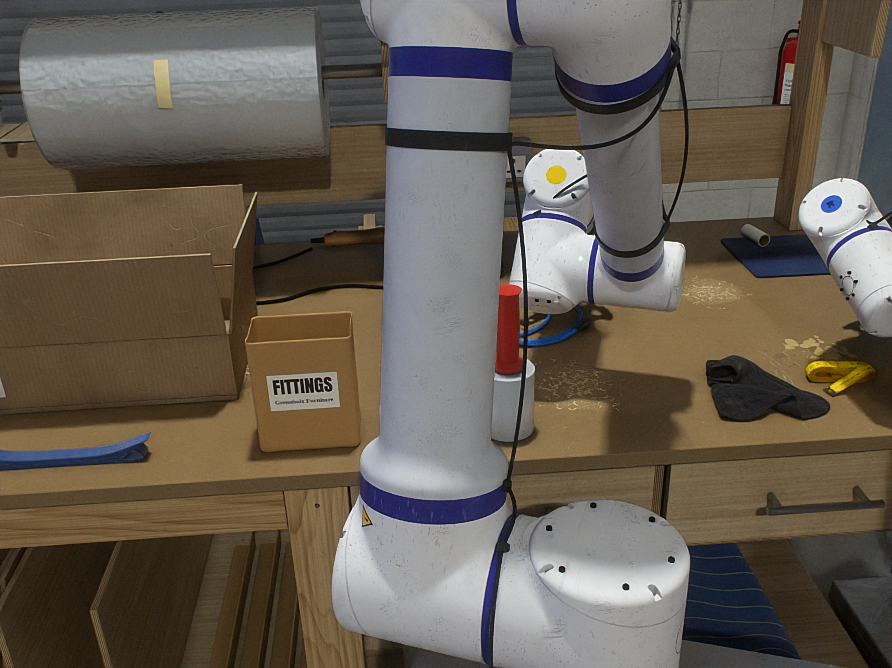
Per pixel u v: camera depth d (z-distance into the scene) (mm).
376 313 1632
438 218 817
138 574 1577
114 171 1858
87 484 1177
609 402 1322
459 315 843
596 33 764
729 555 1693
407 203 826
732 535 1317
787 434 1229
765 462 1263
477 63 788
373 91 4046
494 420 1224
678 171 1943
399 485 870
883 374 1370
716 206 4474
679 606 843
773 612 1563
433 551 878
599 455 1201
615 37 768
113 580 1444
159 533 1245
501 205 851
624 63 800
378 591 904
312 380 1188
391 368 876
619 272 1199
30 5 3795
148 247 1546
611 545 873
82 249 1540
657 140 965
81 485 1176
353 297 1701
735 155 1936
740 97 4239
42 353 1308
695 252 1852
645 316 1583
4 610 1379
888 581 2118
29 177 1851
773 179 4432
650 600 811
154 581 1672
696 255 1837
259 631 1899
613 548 869
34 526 1226
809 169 1888
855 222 1244
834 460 1269
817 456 1264
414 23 786
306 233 4310
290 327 1241
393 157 832
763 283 1697
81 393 1341
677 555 857
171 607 1778
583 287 1266
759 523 1311
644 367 1415
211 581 2049
